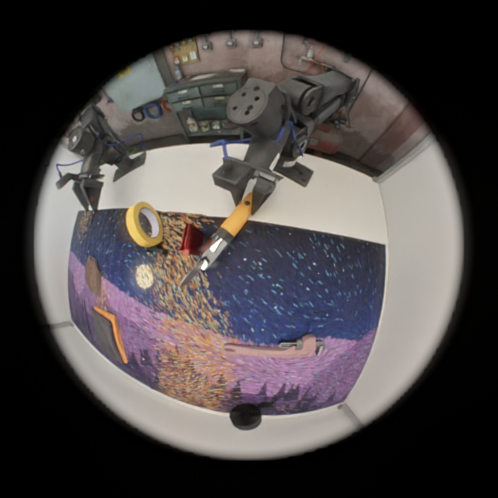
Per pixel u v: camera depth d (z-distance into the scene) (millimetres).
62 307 216
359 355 261
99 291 293
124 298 295
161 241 317
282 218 332
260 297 301
